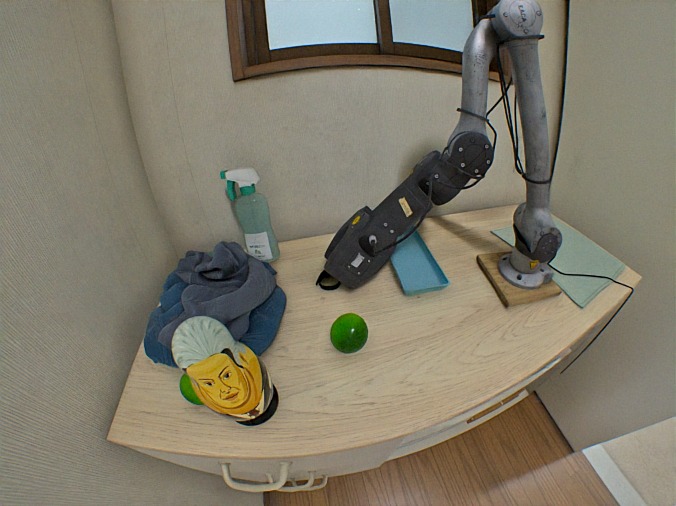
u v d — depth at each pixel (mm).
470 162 293
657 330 272
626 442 373
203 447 193
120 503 131
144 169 434
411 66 428
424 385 264
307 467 299
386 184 588
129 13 235
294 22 419
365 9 422
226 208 540
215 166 483
